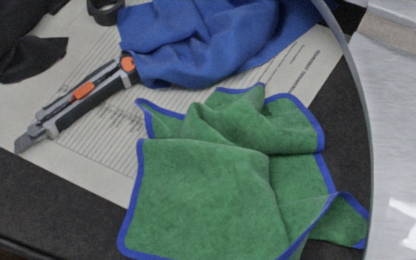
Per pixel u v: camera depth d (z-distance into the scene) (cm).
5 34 109.6
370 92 91.7
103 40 112.7
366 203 97.5
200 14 113.2
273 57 109.8
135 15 114.4
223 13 109.6
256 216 94.1
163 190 97.4
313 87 106.9
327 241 95.0
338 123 103.8
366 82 92.1
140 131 104.2
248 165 95.7
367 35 95.5
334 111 104.8
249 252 93.7
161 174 98.2
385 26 96.4
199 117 100.6
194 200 95.5
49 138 104.1
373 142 89.6
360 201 97.7
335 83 107.1
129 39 109.7
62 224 97.2
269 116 104.3
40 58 110.5
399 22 96.8
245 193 95.1
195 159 97.0
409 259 86.2
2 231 96.9
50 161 102.2
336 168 100.3
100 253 95.0
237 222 94.8
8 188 100.2
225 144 98.9
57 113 104.9
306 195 98.1
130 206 97.8
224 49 107.1
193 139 98.7
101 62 110.6
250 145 100.1
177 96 107.0
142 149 98.7
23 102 107.4
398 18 96.7
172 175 97.8
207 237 94.1
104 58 110.9
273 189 98.8
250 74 108.4
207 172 96.6
